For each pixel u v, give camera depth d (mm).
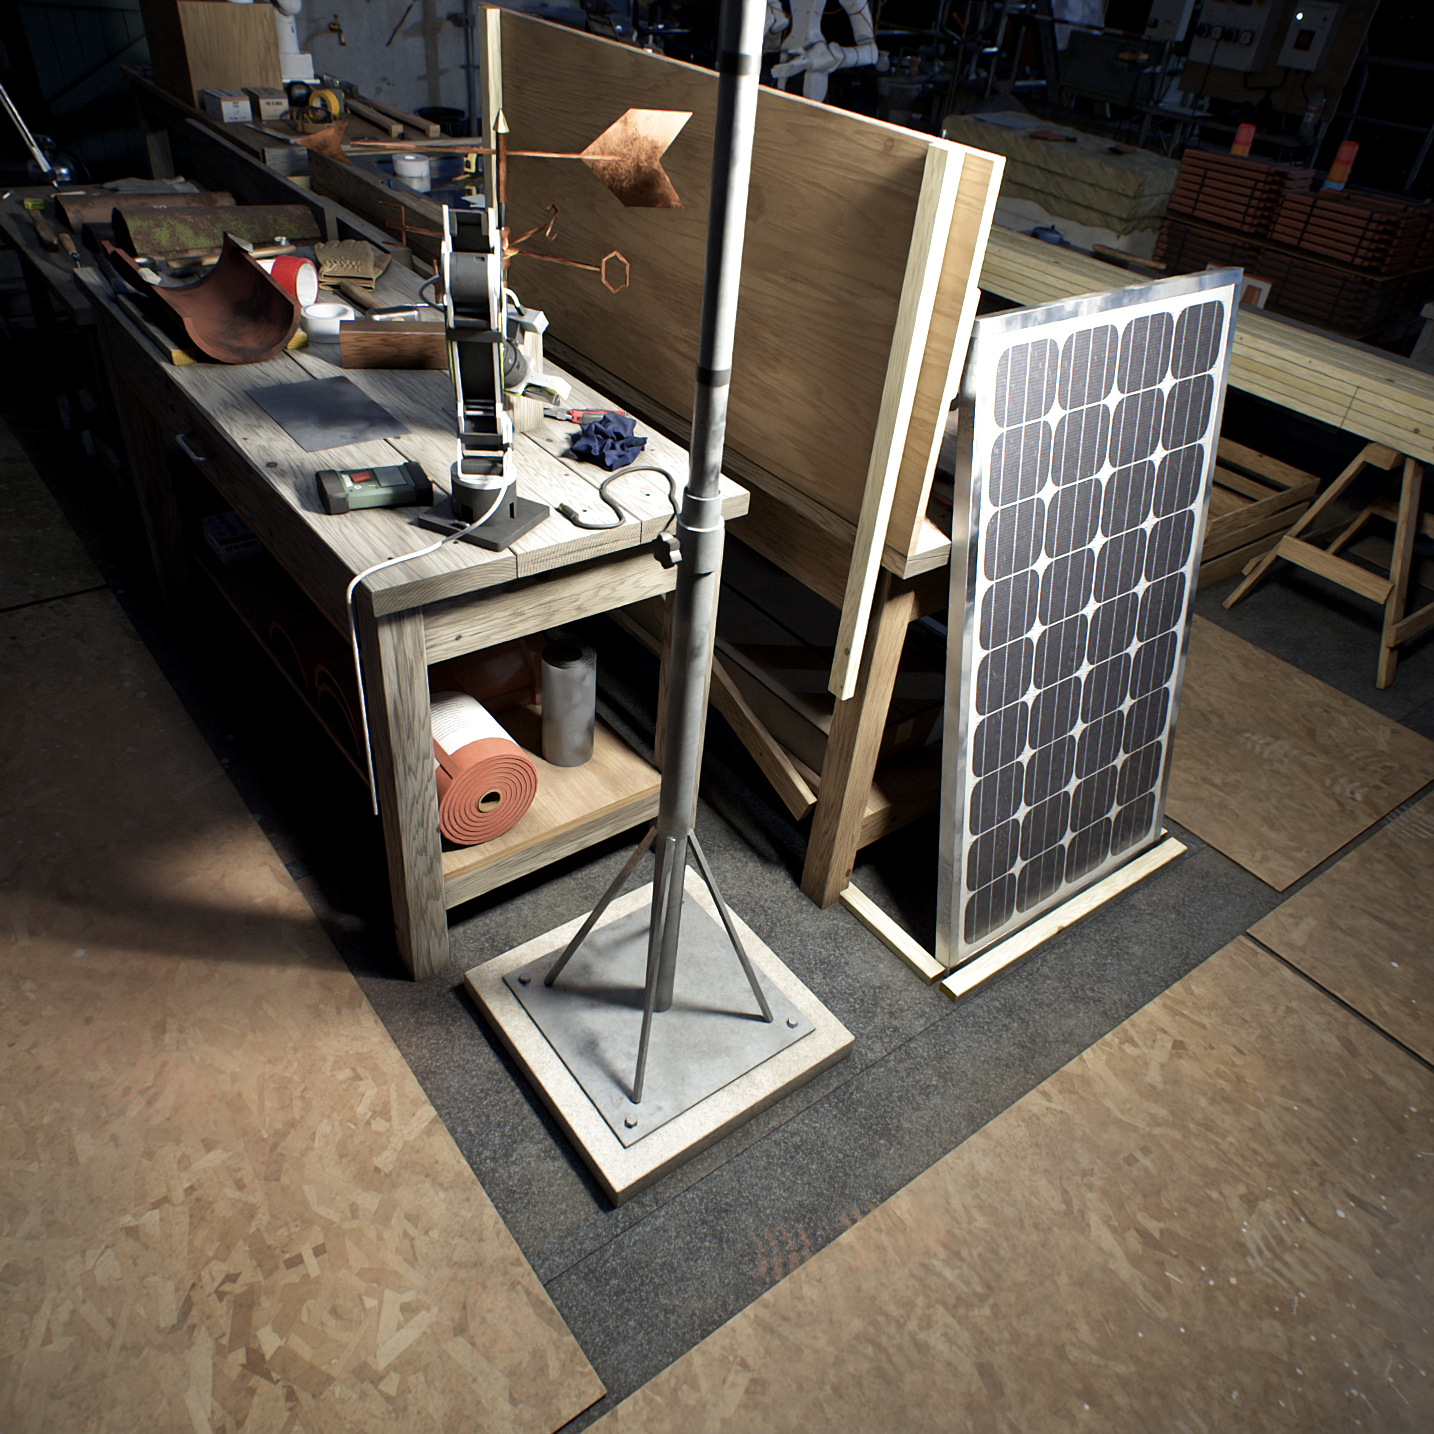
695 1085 1864
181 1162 1740
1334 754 2841
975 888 2111
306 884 2221
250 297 2225
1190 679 3061
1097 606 2050
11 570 3001
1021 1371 1598
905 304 1558
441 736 1970
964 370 1671
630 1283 1659
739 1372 1566
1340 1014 2168
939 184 1453
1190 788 2683
